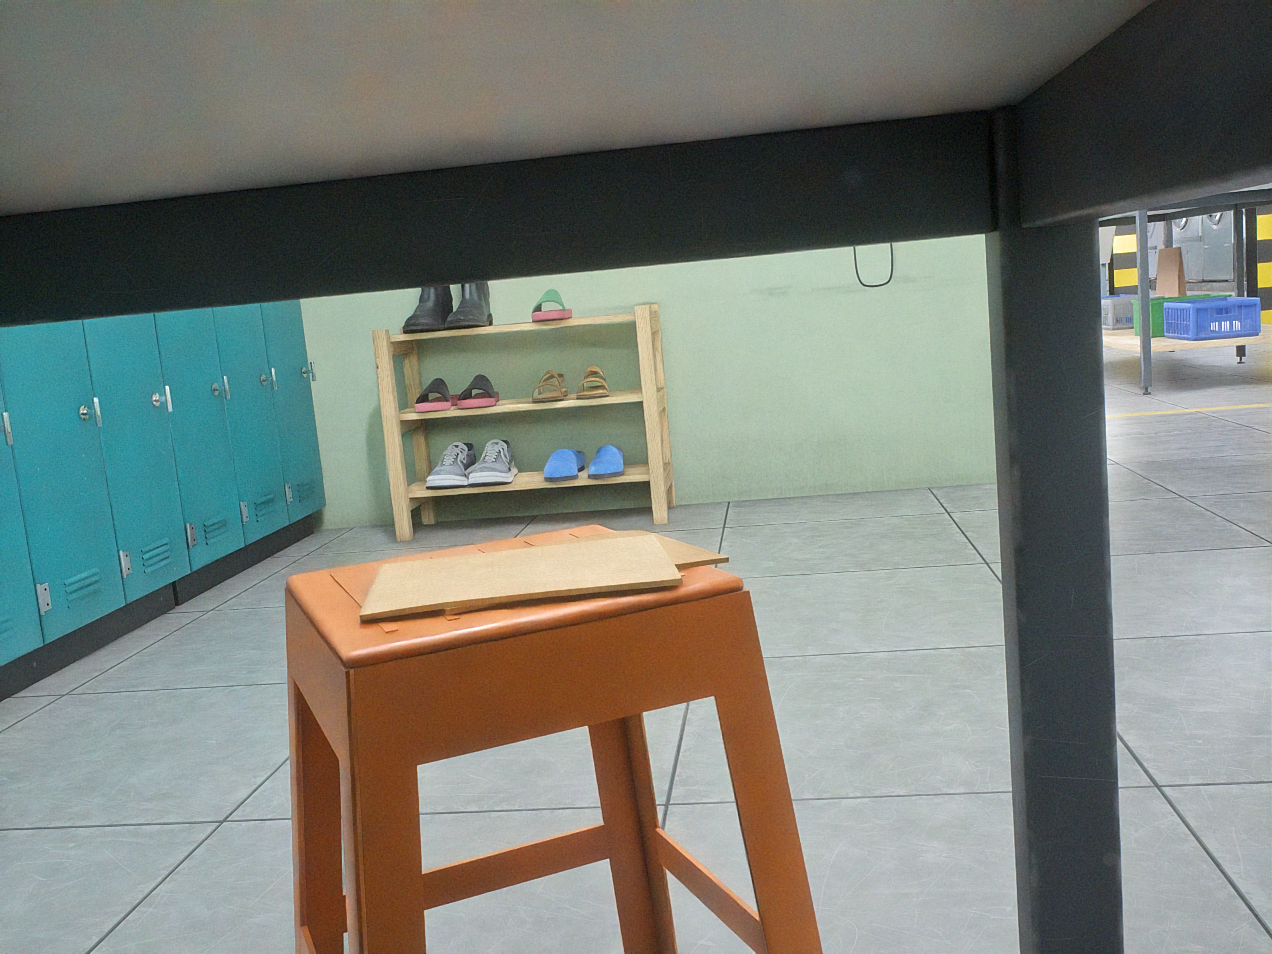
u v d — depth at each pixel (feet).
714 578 2.678
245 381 10.822
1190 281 61.425
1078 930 1.757
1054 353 1.639
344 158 1.535
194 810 5.469
